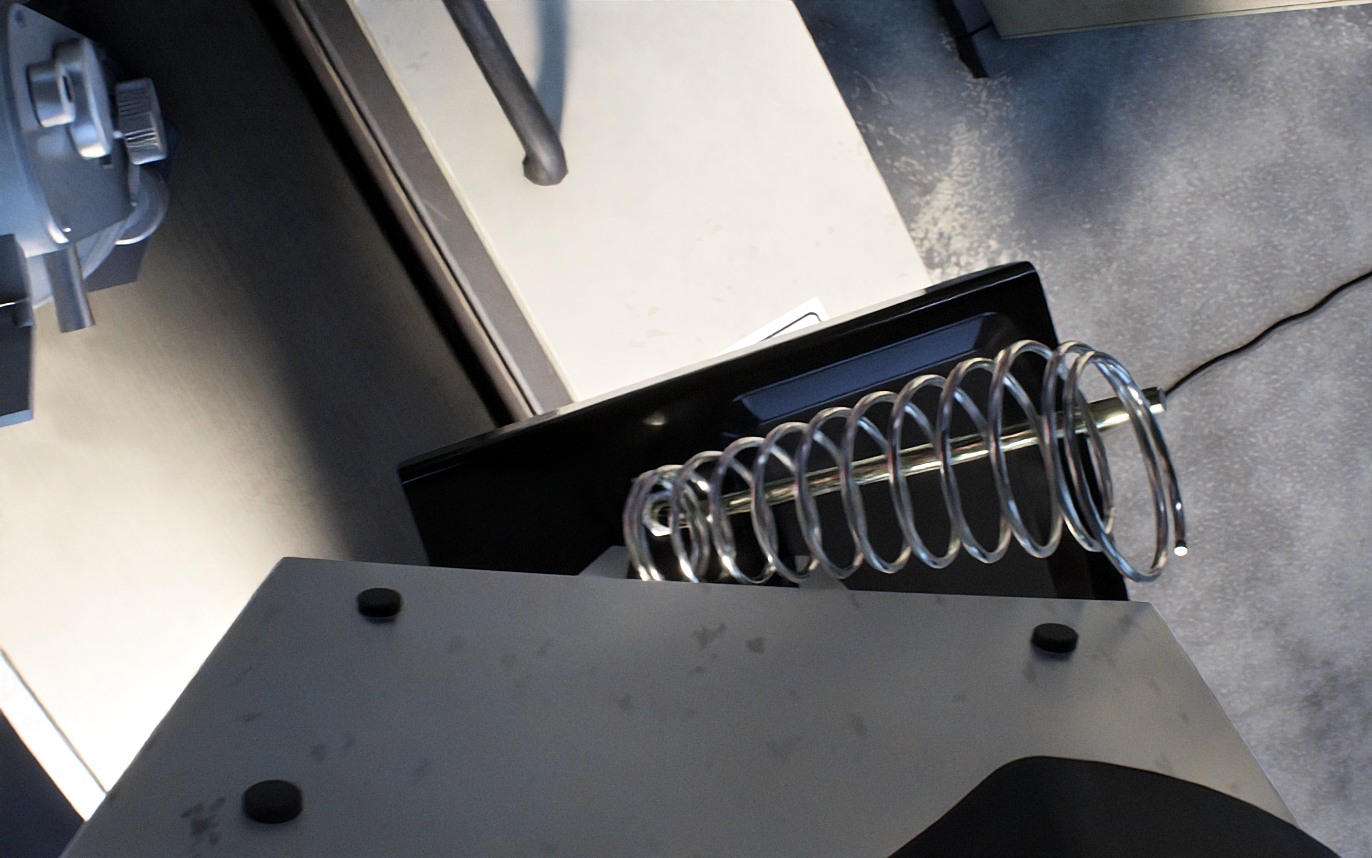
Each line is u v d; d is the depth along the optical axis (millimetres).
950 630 189
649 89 417
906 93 1476
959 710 167
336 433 575
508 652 176
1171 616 1684
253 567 576
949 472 206
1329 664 1768
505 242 414
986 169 1515
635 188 421
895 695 170
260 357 561
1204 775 153
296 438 571
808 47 427
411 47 397
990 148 1512
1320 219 1640
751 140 427
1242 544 1693
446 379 583
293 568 197
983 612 195
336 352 569
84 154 353
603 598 194
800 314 441
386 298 570
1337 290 1660
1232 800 90
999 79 1500
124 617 565
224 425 562
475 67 403
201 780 142
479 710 162
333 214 559
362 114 431
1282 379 1666
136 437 554
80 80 341
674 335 432
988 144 1510
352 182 559
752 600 196
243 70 539
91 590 559
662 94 418
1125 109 1546
